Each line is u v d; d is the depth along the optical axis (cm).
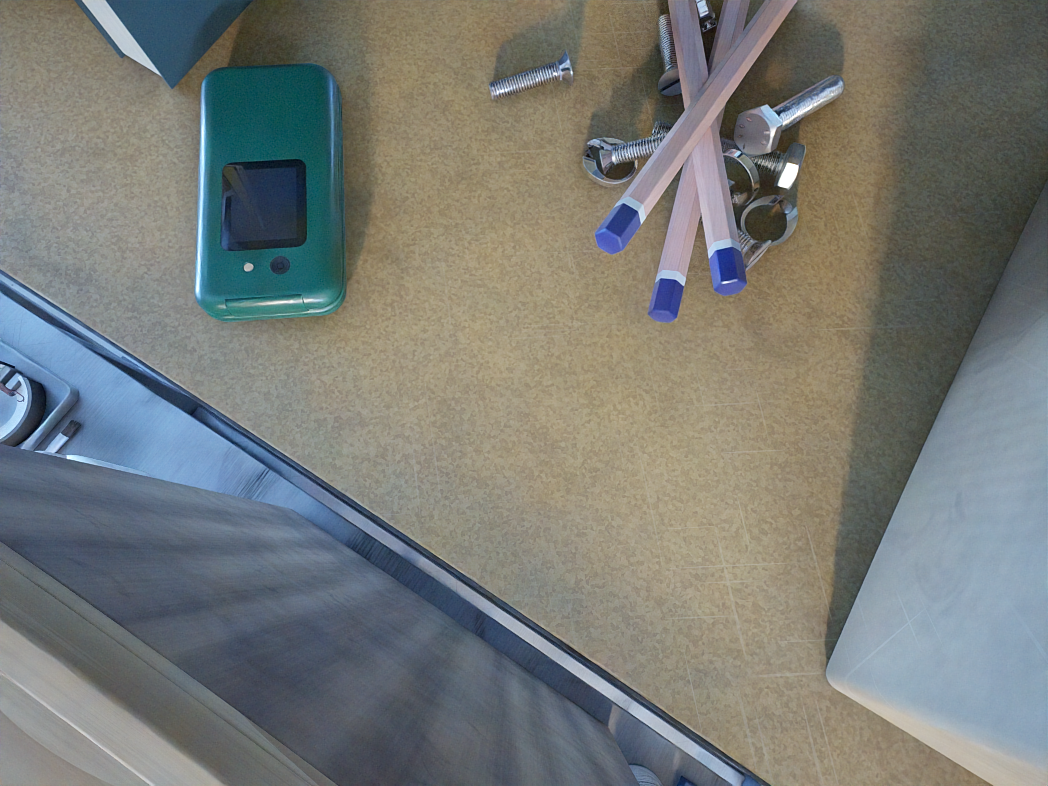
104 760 21.5
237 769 19.5
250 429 25.0
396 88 28.9
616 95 28.9
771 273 26.8
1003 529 18.2
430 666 46.4
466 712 41.0
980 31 29.9
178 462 79.6
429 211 27.4
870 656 20.8
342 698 30.0
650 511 24.3
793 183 27.9
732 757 22.4
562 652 135.4
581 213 27.5
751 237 26.3
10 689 22.0
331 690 30.1
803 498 24.5
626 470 24.7
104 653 21.1
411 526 24.1
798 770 22.2
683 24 27.2
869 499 24.6
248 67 26.9
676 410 25.3
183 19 27.4
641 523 24.2
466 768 31.6
